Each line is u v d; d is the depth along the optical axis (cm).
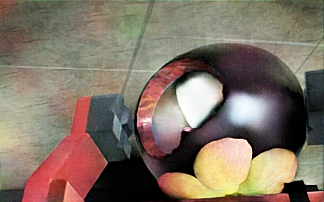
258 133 13.6
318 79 13.3
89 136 14.4
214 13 14.8
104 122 14.4
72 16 13.9
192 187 14.6
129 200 23.8
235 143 13.4
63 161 13.9
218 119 13.4
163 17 14.6
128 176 23.9
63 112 18.1
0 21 13.6
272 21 15.6
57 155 14.1
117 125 14.7
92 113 14.7
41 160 21.0
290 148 14.6
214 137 13.5
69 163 14.1
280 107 13.7
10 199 21.9
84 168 14.9
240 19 15.3
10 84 16.1
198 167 13.8
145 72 16.8
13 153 20.0
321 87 13.2
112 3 13.8
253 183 14.2
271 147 14.0
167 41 15.6
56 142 19.9
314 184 29.3
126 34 15.0
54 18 13.9
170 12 14.5
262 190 15.0
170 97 14.7
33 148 20.0
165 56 16.2
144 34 15.1
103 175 23.3
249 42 16.4
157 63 16.5
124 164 22.7
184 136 13.8
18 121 18.1
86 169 15.0
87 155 14.7
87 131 14.4
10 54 14.9
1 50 14.6
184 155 14.1
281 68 14.3
